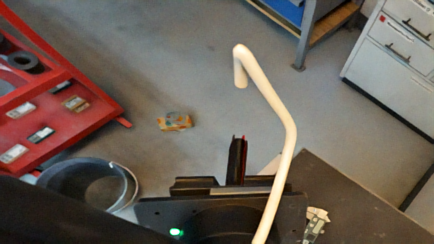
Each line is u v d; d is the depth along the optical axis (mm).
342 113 1780
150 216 153
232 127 1575
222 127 1560
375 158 1759
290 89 1729
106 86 1459
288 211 178
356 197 589
